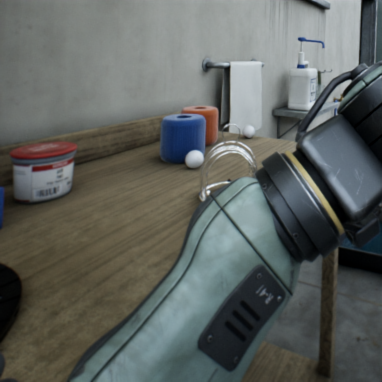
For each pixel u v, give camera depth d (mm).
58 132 813
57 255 460
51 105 796
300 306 1550
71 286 401
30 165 602
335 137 201
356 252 1836
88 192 666
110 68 937
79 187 688
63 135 789
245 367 168
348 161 194
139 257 462
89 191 670
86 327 343
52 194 623
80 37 856
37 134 770
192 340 145
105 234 517
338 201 181
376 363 1274
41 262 444
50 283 405
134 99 1015
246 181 187
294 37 2133
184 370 142
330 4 2817
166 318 143
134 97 1015
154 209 604
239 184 184
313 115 221
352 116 210
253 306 165
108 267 439
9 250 468
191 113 1003
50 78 792
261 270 166
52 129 800
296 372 1016
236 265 160
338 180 184
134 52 1010
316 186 182
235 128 1385
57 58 805
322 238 176
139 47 1026
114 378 129
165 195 664
